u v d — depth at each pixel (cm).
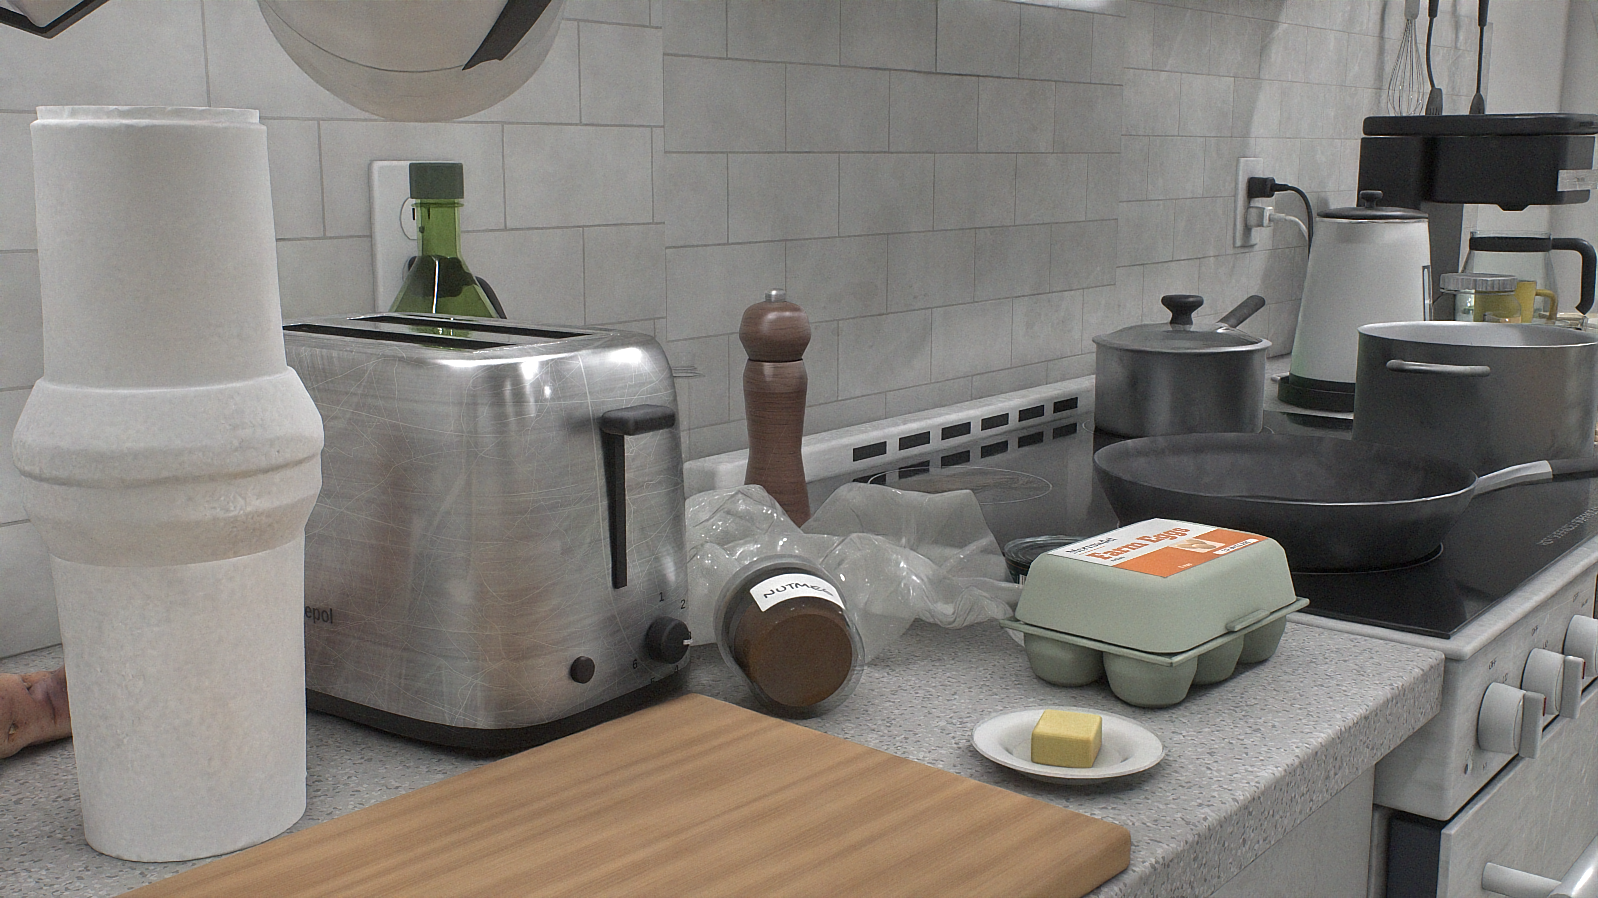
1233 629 83.7
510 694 74.9
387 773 74.1
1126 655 81.5
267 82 99.5
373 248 106.8
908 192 153.5
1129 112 185.5
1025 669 89.1
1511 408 137.7
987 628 96.7
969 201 161.8
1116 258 187.1
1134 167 188.0
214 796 64.9
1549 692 102.8
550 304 119.6
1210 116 201.9
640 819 64.6
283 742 67.0
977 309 165.2
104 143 59.9
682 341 131.3
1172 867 66.3
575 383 75.9
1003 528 120.4
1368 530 105.9
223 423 61.9
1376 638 95.8
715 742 73.0
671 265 129.2
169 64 94.5
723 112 132.0
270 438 63.2
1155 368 155.9
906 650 92.4
